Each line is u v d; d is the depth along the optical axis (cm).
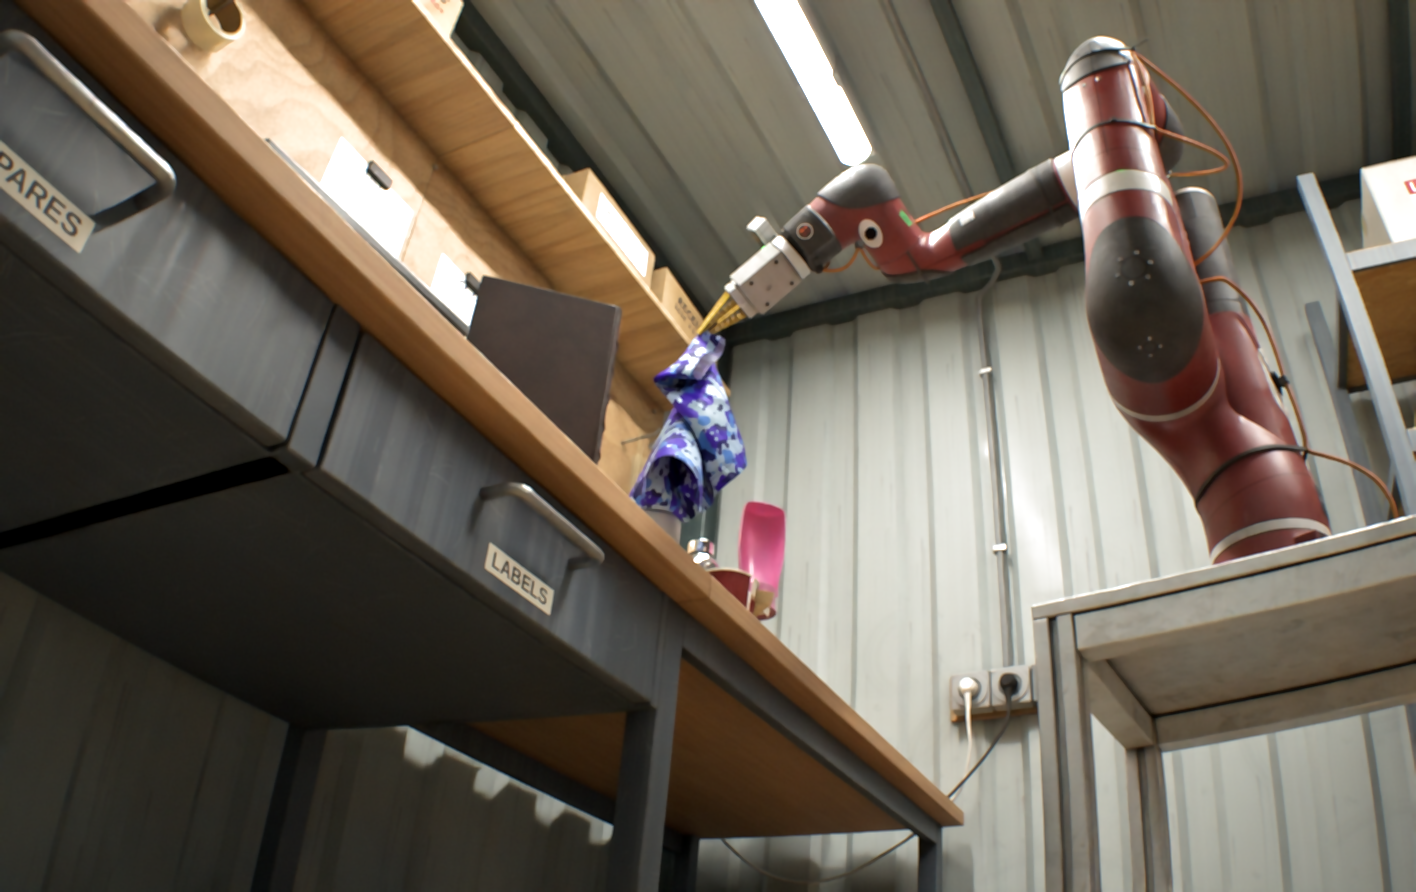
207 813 131.9
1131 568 216.8
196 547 87.7
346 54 184.5
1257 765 182.4
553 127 246.0
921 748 219.9
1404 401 205.0
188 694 132.2
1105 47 124.1
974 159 251.8
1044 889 189.9
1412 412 202.8
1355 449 196.6
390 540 82.5
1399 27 193.5
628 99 243.9
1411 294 180.2
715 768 175.1
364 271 76.7
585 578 102.9
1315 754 177.9
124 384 66.8
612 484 103.6
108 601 101.9
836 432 276.7
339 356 78.3
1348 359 198.6
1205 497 108.9
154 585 96.4
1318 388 217.3
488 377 88.5
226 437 71.4
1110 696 102.7
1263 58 214.5
